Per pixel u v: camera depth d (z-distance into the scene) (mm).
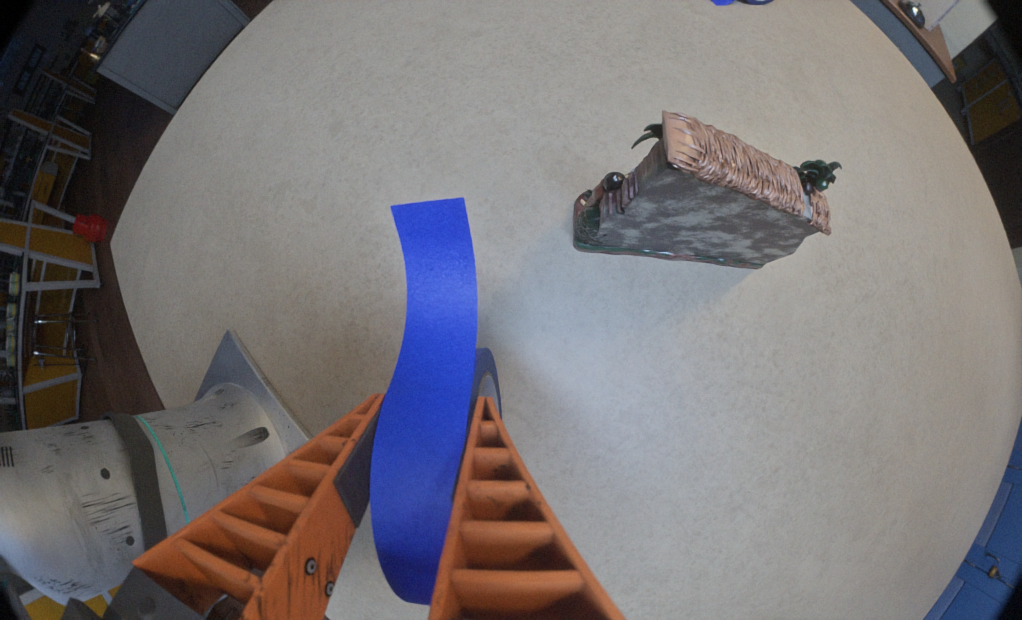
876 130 224
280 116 309
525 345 264
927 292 209
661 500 245
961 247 193
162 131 1335
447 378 96
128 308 339
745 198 130
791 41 242
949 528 158
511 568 58
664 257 250
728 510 236
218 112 330
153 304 326
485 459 73
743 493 236
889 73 215
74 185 1732
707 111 255
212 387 284
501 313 268
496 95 278
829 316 233
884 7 205
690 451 245
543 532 52
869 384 221
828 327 232
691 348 249
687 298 251
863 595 191
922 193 211
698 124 110
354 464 71
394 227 282
